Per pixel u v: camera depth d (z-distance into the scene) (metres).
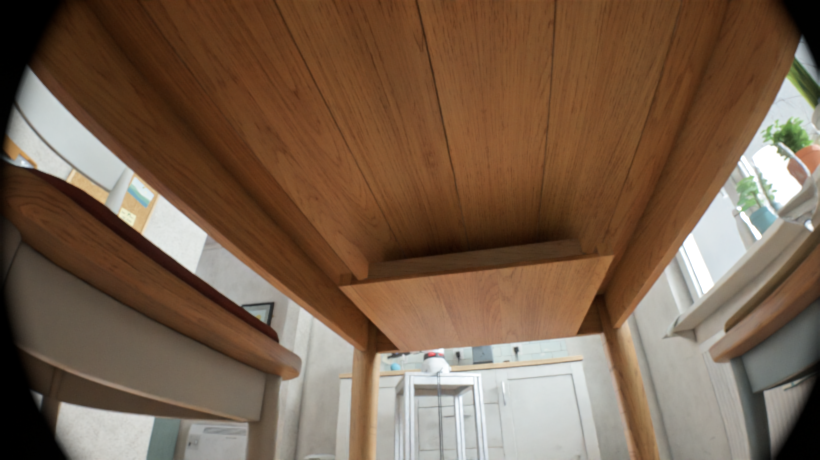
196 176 0.464
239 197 0.550
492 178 0.559
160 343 0.263
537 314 0.791
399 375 2.390
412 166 0.533
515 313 0.782
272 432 0.385
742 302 1.409
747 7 0.300
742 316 0.400
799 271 0.261
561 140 0.496
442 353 2.000
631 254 0.725
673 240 0.545
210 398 0.310
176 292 0.243
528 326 0.858
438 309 0.752
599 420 2.395
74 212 0.171
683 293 2.041
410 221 0.651
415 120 0.463
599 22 0.357
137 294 0.222
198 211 0.460
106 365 0.213
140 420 1.487
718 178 0.418
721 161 0.399
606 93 0.431
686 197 0.491
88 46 0.315
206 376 0.309
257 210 0.593
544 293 0.694
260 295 3.548
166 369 0.265
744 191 1.261
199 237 2.072
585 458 1.917
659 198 0.575
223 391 0.329
